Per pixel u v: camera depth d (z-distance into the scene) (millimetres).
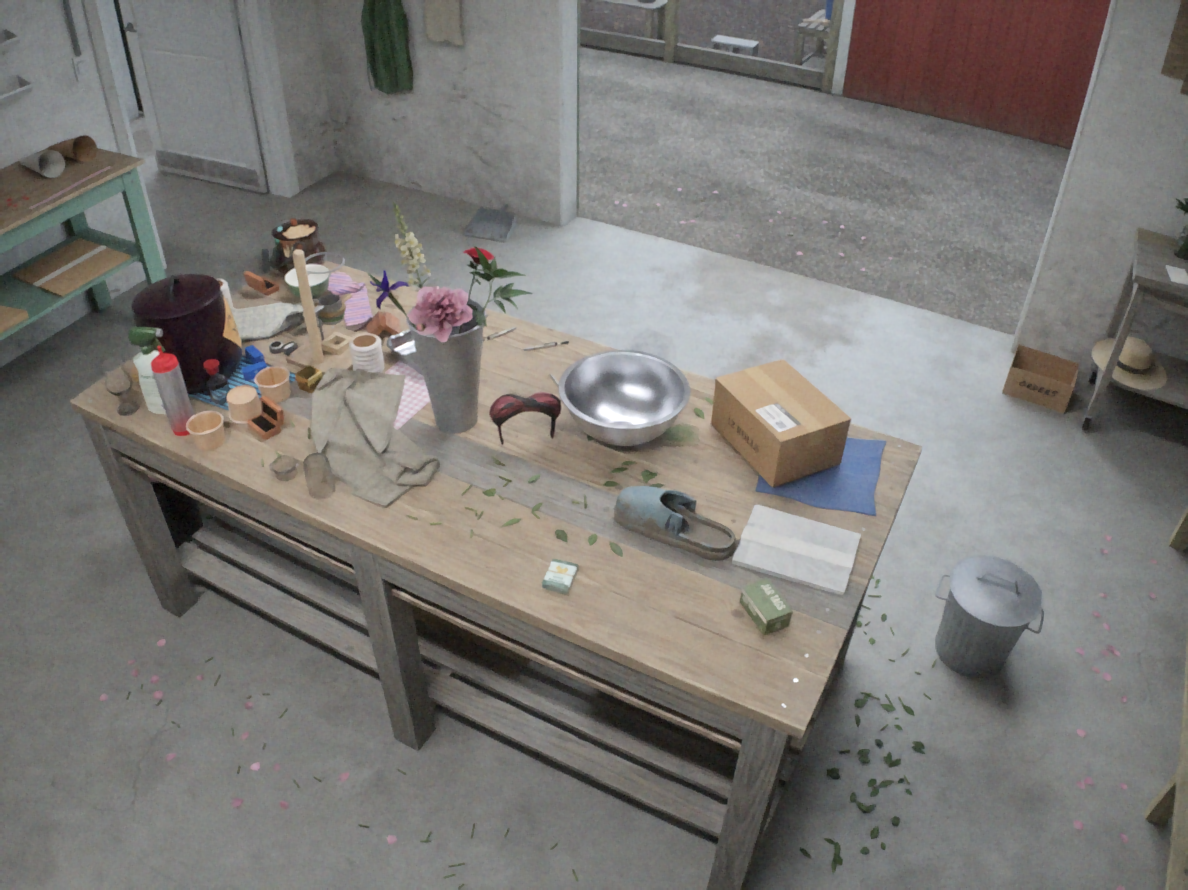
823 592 2057
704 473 2362
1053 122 6634
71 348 4361
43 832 2445
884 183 5993
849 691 2918
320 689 2891
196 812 2536
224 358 2552
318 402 2544
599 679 2095
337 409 2526
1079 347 4287
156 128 5793
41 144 4050
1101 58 3524
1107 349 3987
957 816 2567
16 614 3068
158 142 5862
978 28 6520
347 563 2355
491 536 2177
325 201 5625
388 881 2408
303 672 2939
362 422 2477
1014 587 2832
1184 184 3633
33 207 3567
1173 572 3315
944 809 2586
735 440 2416
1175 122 3516
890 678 2957
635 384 2553
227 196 5694
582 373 2504
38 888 2312
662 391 2516
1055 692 2902
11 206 3582
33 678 2863
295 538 2418
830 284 4924
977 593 2820
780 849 2500
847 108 7118
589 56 7983
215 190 5768
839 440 2322
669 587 2064
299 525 2288
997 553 3397
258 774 2645
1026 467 3785
